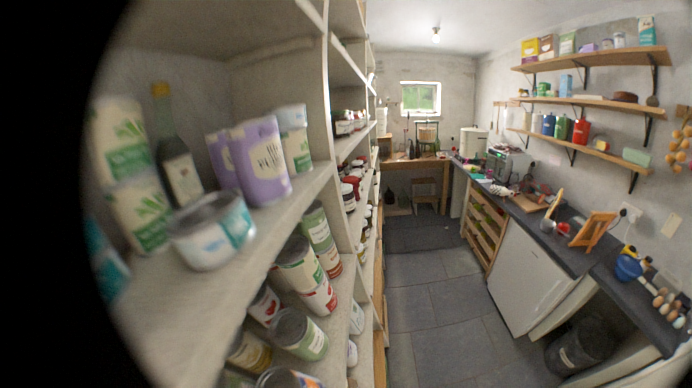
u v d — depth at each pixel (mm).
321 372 170
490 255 1380
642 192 485
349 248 468
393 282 1474
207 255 72
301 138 265
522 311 832
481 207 1821
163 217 73
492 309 1146
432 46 1851
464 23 1193
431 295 1339
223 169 188
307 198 220
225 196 119
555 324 671
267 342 189
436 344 920
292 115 234
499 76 1792
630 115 520
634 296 292
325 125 333
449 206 2781
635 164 463
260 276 102
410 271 1604
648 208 442
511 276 1008
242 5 95
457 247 1911
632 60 375
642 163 422
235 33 141
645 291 276
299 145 263
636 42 333
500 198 1216
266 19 145
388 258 1766
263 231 131
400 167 2171
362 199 791
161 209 71
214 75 196
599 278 457
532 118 1235
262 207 170
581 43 700
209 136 162
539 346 749
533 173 1470
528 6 738
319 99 310
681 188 251
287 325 177
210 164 219
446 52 2057
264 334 202
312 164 335
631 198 557
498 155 1477
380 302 899
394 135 2520
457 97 2433
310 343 177
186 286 51
